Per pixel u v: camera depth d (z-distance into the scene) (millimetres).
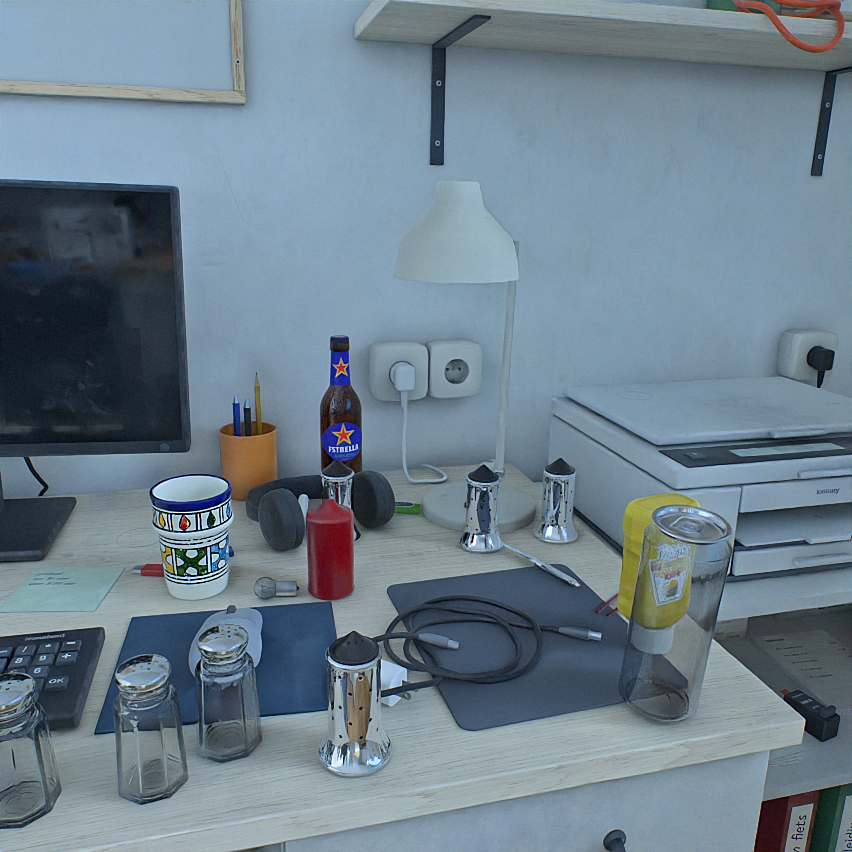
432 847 601
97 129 1007
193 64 1004
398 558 919
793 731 640
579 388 1189
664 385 1217
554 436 1205
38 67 961
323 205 1105
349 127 1086
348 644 560
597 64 1151
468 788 569
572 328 1257
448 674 668
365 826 579
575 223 1210
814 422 1019
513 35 1017
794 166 1281
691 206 1253
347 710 561
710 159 1239
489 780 572
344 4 1041
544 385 1272
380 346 1149
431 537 978
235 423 1095
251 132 1055
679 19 941
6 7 936
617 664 708
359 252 1136
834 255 1347
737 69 1209
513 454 1292
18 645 698
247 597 823
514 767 581
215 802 542
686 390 1186
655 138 1205
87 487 1128
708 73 1199
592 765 594
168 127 1027
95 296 907
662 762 612
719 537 575
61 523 979
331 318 1152
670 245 1262
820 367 1319
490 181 1157
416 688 642
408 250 814
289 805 541
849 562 992
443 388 1181
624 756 600
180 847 520
